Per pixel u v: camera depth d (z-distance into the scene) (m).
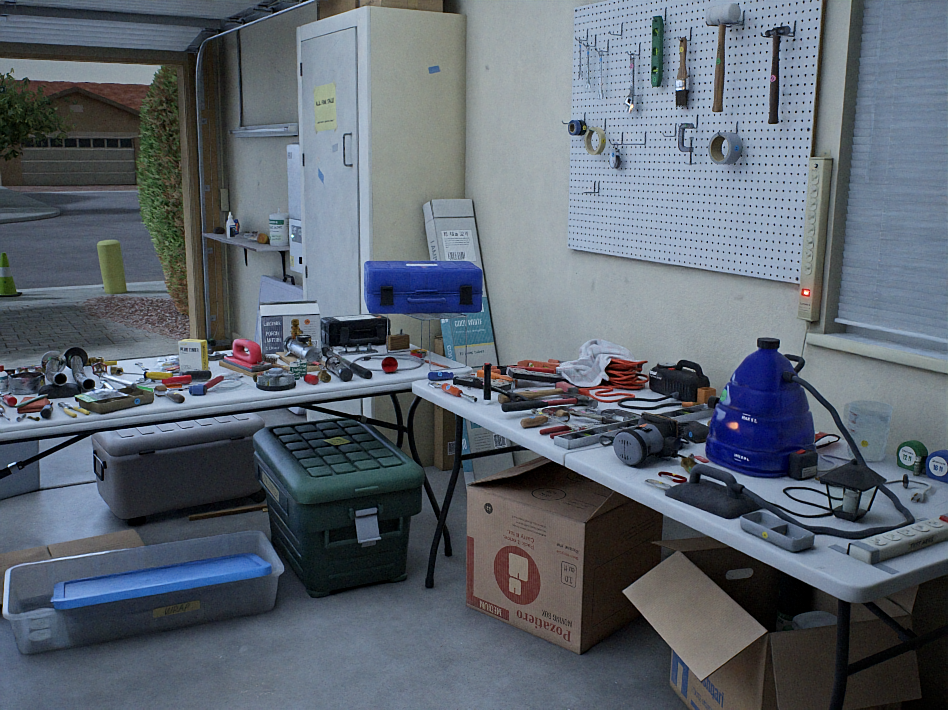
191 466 3.932
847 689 2.221
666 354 3.361
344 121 4.371
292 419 5.445
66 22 5.618
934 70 2.422
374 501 3.231
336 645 2.950
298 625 3.073
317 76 4.601
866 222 2.653
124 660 2.844
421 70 4.239
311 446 3.461
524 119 3.984
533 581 2.989
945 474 2.274
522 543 2.996
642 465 2.392
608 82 3.450
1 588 3.242
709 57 3.007
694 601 2.435
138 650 2.903
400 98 4.213
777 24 2.760
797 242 2.779
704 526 2.045
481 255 4.398
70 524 3.878
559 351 3.931
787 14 2.725
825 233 2.710
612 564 2.968
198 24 5.551
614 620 3.031
